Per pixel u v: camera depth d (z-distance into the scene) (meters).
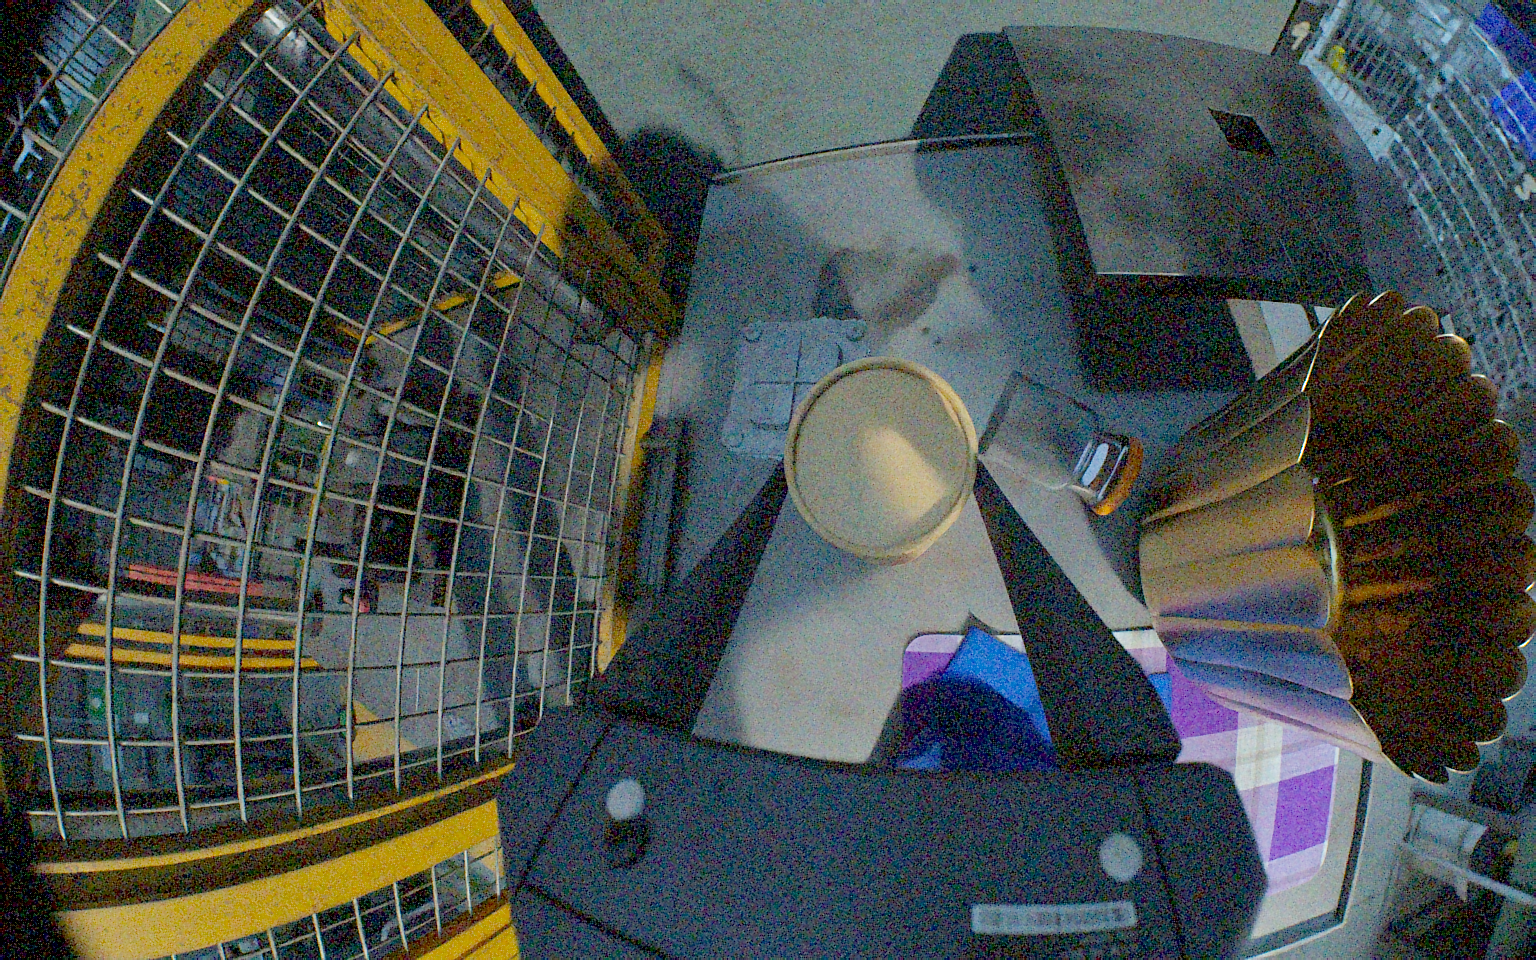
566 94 0.256
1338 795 0.146
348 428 0.444
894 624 0.277
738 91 0.357
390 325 0.570
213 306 0.302
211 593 0.307
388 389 0.469
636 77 0.337
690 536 0.334
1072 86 0.197
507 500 0.400
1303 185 0.142
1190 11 0.201
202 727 1.245
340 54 0.093
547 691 0.331
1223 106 0.167
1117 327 0.286
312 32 0.103
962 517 0.284
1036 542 0.105
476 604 0.379
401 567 0.156
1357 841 0.122
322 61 0.118
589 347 0.421
